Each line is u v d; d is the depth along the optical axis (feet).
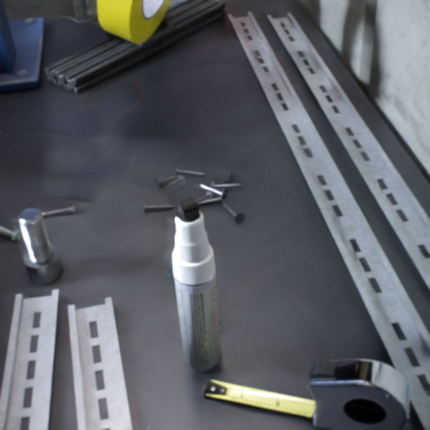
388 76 2.420
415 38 2.150
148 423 1.473
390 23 2.334
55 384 1.571
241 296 1.762
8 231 1.992
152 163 2.282
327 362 1.366
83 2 11.088
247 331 1.666
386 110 2.487
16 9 11.530
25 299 1.795
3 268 1.902
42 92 2.739
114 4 2.099
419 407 1.438
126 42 2.918
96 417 1.489
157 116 2.531
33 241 1.761
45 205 2.127
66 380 1.578
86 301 1.780
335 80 2.626
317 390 1.356
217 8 3.191
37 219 1.735
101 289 1.813
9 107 2.654
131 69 2.859
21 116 2.591
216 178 2.191
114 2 2.094
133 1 2.076
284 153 2.284
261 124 2.443
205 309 1.439
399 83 2.330
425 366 1.548
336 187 2.110
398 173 2.114
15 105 2.664
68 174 2.258
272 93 2.615
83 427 1.446
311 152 2.274
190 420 1.473
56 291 1.782
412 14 2.147
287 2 3.355
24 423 1.491
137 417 1.487
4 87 2.737
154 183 2.189
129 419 1.455
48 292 1.815
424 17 2.064
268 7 3.318
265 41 2.948
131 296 1.785
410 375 1.530
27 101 2.685
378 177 2.139
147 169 2.255
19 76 2.749
